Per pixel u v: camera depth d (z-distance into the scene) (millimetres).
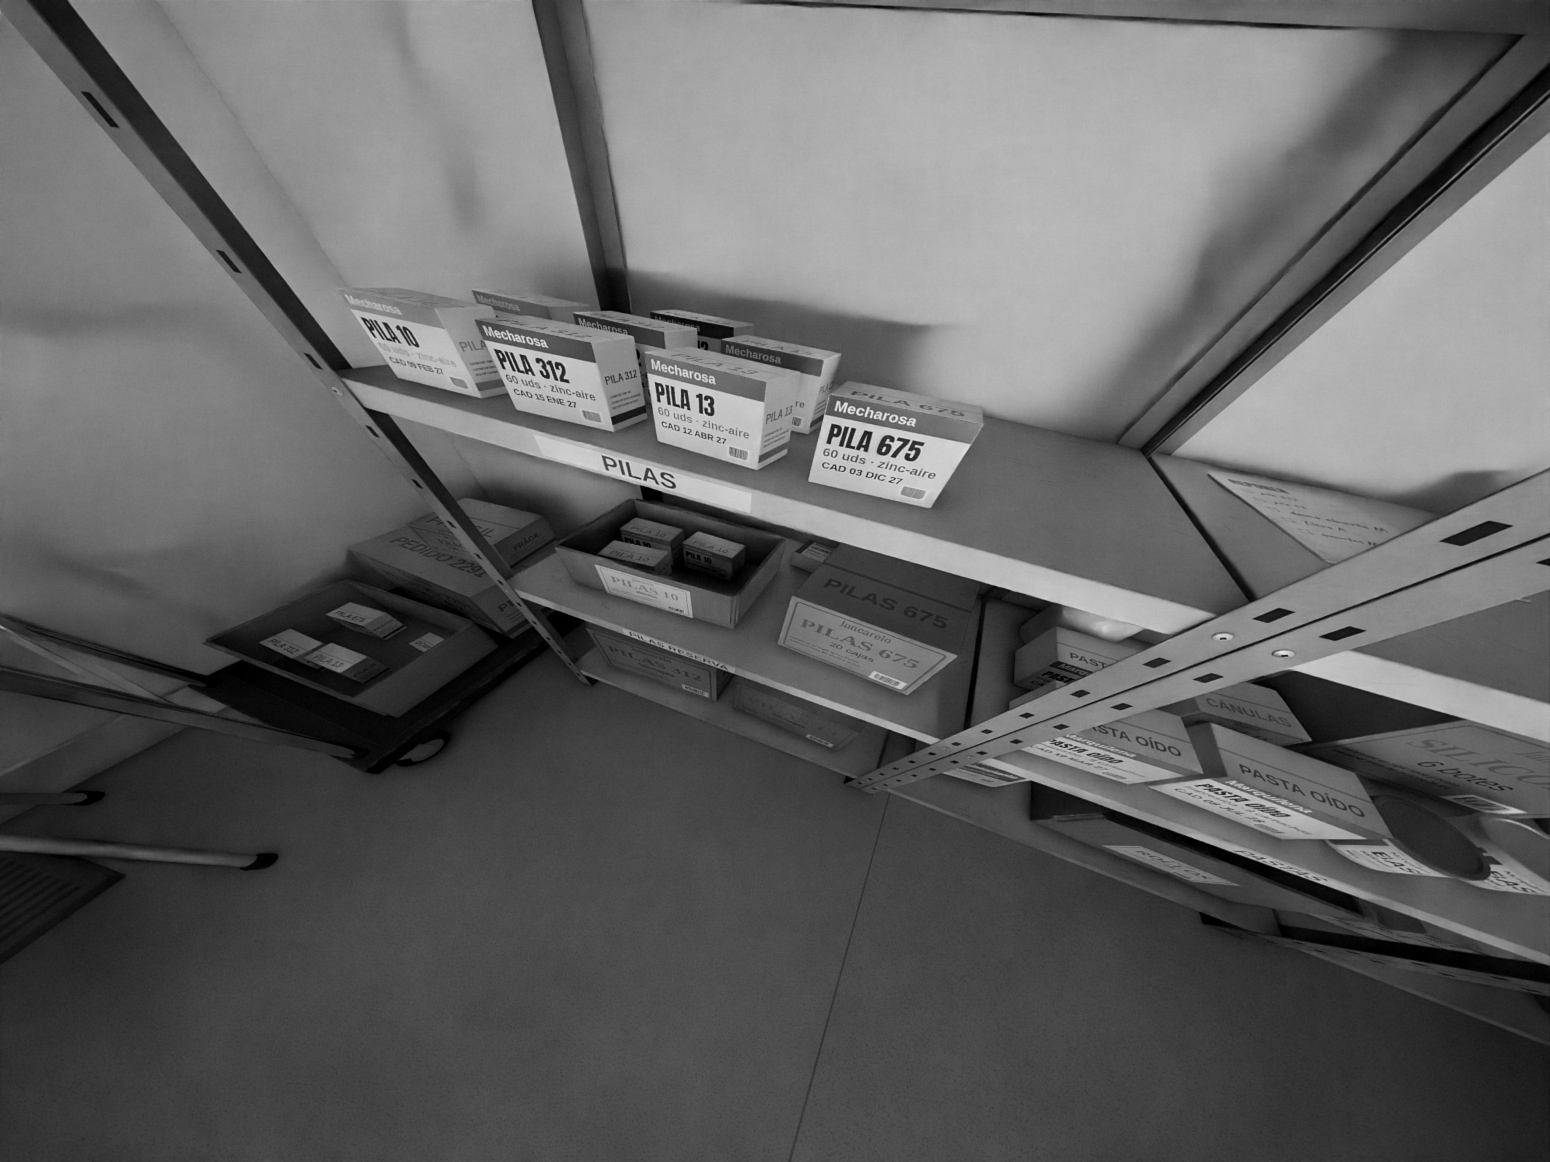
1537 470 395
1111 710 335
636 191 470
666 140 425
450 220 573
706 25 356
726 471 297
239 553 784
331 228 651
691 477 292
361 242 653
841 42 338
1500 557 162
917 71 336
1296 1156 580
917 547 270
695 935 684
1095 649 555
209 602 781
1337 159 303
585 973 633
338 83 488
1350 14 247
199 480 696
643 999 619
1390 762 521
